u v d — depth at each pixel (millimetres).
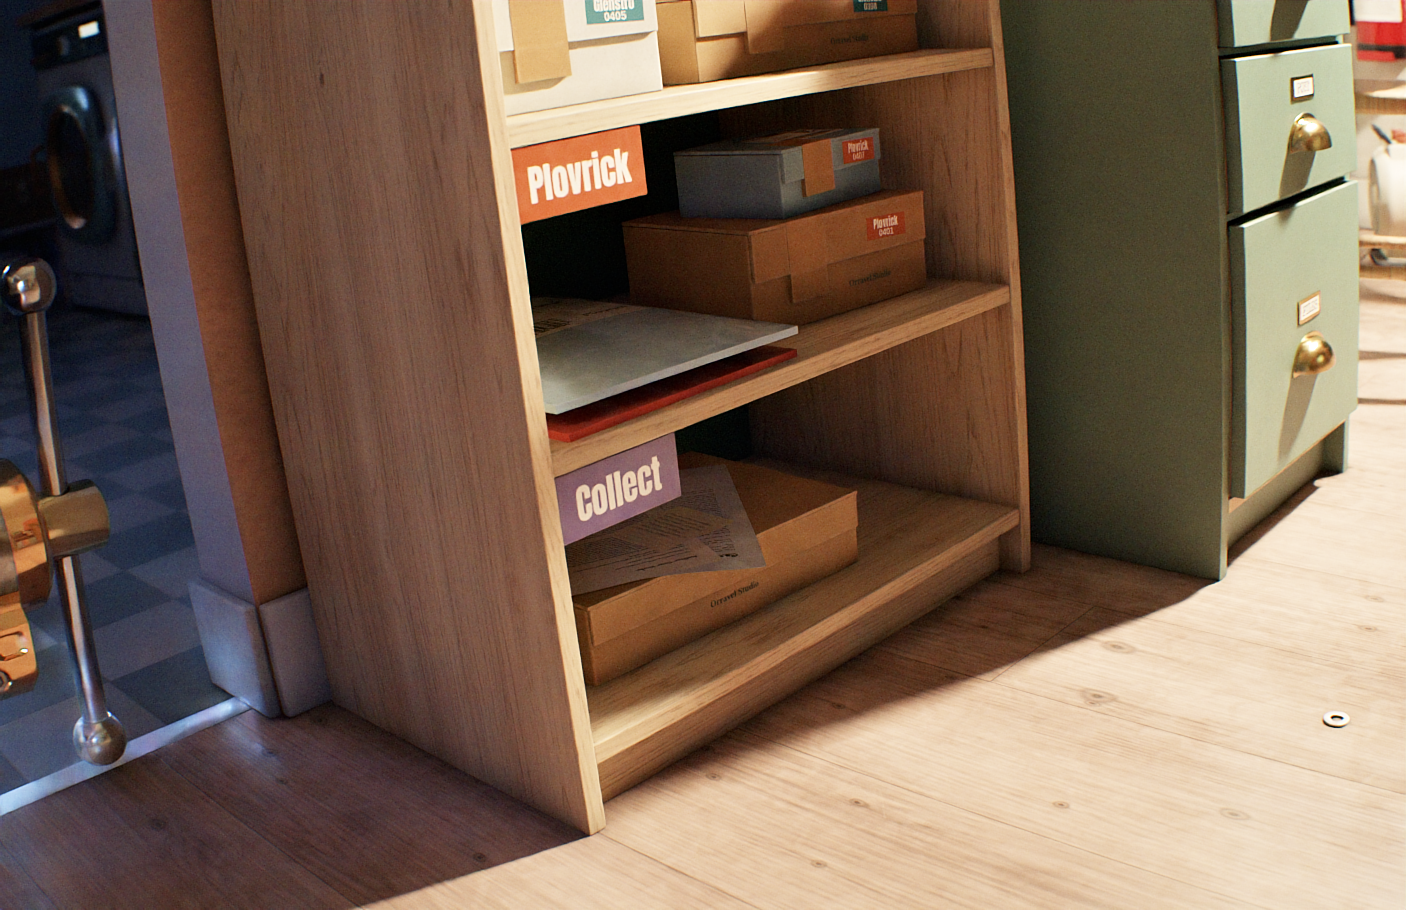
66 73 3632
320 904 1070
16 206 3927
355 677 1359
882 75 1256
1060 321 1506
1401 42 2853
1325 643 1282
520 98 1055
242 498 1332
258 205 1236
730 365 1211
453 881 1091
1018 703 1266
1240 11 1285
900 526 1504
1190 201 1350
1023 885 1002
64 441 2542
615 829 1145
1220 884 960
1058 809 1092
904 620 1444
